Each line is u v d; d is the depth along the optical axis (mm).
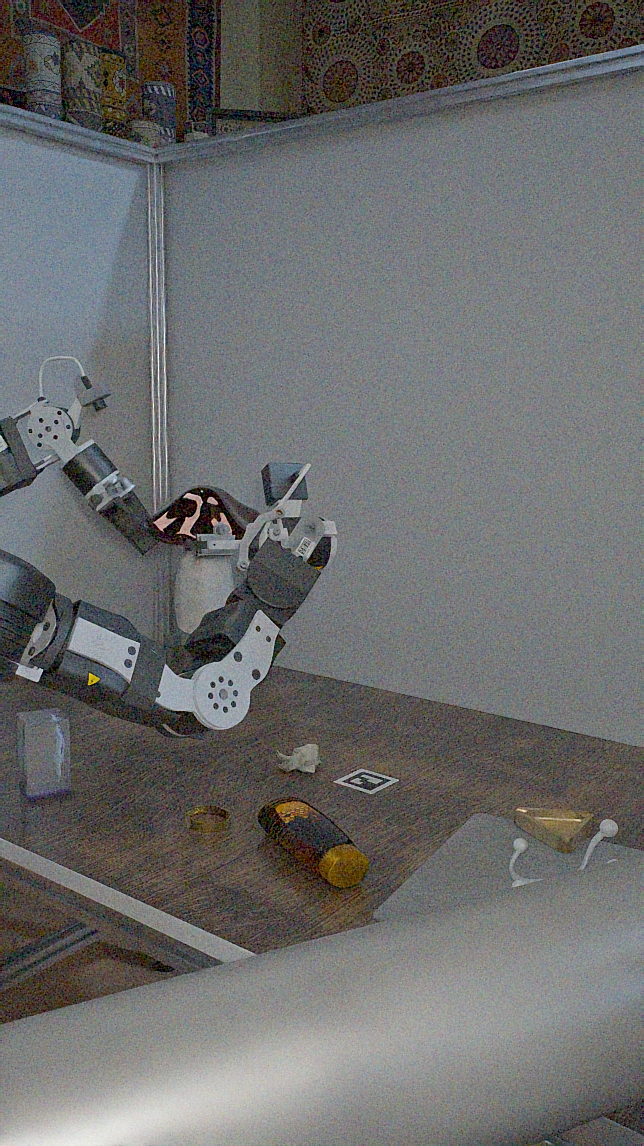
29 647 814
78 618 802
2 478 1208
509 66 4430
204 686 858
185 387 2117
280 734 1636
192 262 2058
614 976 122
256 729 1659
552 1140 820
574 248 1561
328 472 1912
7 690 1866
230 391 2040
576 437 1598
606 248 1531
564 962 121
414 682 1852
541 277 1600
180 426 2141
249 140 1888
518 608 1700
